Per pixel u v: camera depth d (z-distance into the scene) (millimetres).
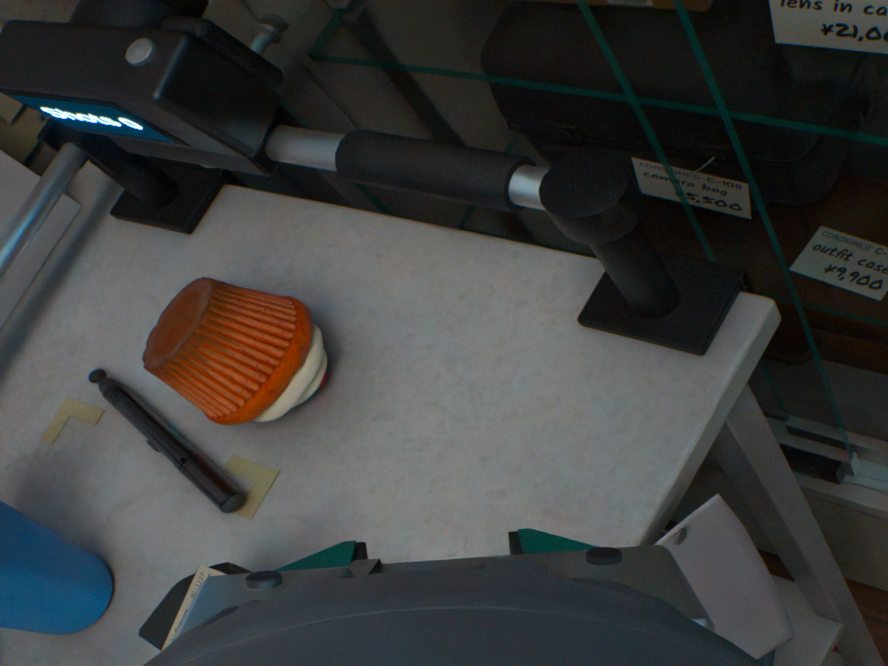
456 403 566
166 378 557
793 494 734
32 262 698
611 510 521
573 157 446
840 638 1113
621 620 119
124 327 663
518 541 261
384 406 581
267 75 492
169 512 613
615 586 143
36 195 604
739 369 519
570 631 112
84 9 487
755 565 613
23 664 623
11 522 544
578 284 559
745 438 619
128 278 673
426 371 577
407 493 562
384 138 485
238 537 592
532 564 141
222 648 118
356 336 599
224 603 208
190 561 599
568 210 440
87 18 485
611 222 443
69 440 655
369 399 585
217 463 610
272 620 122
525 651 105
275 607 129
